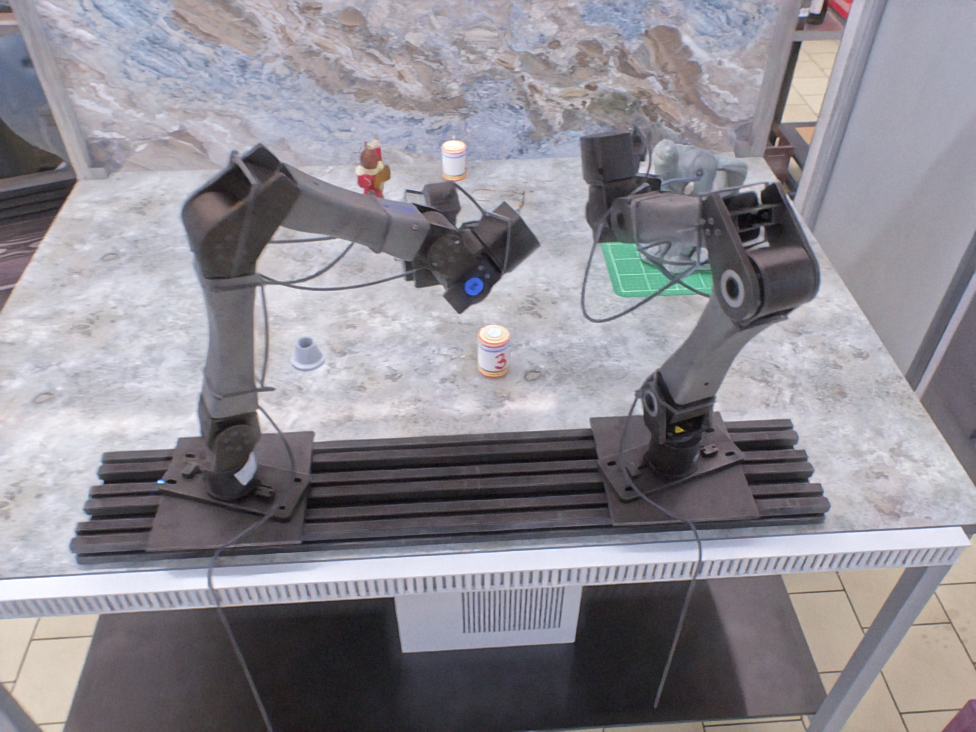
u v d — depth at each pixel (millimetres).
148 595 1027
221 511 1048
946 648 1918
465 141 1780
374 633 1696
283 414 1239
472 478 1104
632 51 1668
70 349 1350
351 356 1336
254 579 1031
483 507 1059
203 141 1741
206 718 1567
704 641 1682
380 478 1096
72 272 1508
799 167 3250
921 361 2372
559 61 1673
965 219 2198
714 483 1080
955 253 2199
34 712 1811
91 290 1468
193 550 1040
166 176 1765
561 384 1286
